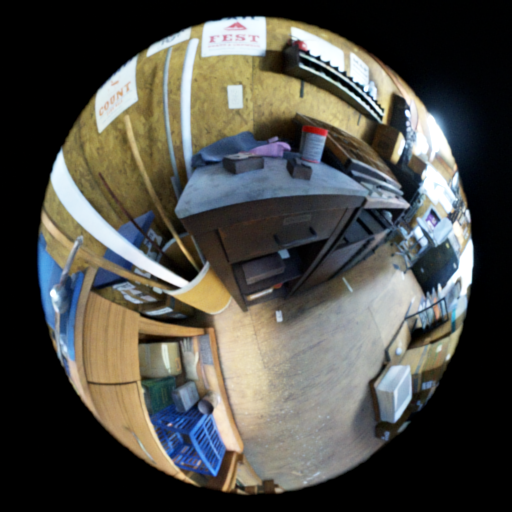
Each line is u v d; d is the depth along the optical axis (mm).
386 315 698
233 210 150
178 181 380
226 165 189
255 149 252
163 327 299
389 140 297
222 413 330
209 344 556
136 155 234
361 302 832
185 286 409
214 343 625
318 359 627
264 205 158
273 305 891
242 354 684
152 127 251
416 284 779
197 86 192
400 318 622
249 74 197
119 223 474
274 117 397
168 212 636
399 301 735
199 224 149
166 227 712
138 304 524
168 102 198
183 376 434
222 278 312
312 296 916
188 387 359
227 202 136
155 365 340
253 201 148
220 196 128
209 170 206
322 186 153
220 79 195
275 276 543
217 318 831
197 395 374
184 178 525
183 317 787
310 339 721
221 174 181
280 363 641
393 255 1090
